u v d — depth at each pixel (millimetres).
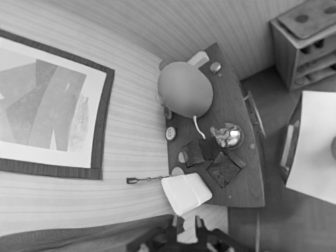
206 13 480
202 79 371
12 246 94
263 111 876
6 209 124
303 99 290
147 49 717
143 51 688
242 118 342
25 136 200
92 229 239
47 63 274
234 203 297
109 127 414
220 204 329
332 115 206
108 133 405
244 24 507
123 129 454
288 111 704
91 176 302
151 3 428
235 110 365
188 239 487
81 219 247
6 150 156
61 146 271
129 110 499
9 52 178
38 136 228
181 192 301
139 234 227
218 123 406
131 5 425
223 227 758
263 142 836
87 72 386
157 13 484
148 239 101
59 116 286
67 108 310
